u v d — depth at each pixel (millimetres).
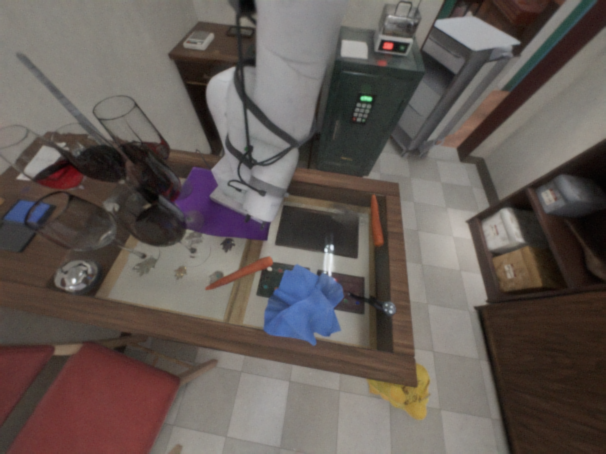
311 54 174
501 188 1668
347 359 407
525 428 943
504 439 1051
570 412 808
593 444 731
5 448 691
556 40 2128
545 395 893
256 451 999
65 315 423
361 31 1212
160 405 699
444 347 1240
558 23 2039
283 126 248
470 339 1265
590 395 761
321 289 460
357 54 1073
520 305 1060
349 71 1084
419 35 1224
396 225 554
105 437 655
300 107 226
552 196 1121
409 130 1772
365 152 1525
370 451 1014
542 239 1270
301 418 1063
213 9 1272
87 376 723
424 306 1347
